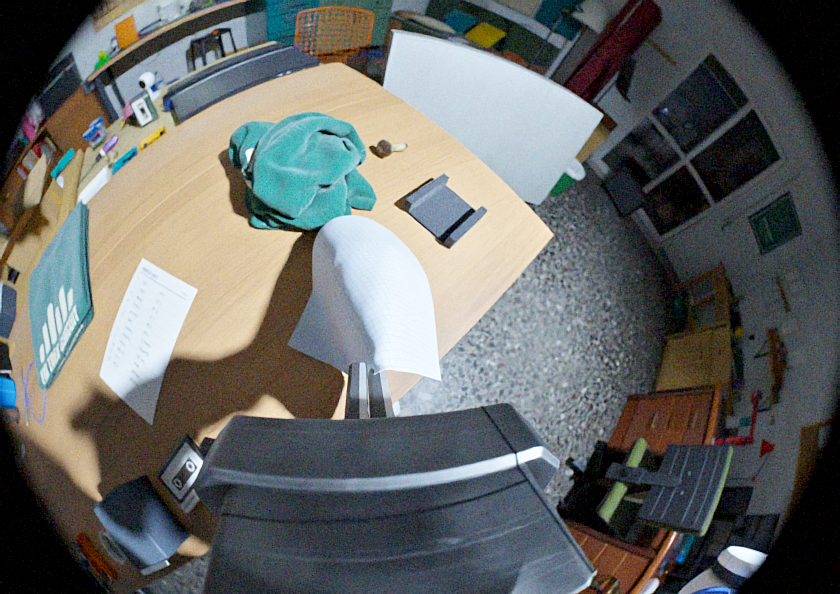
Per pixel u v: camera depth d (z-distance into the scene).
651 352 1.589
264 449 0.051
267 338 0.275
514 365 1.209
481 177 0.452
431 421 0.070
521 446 0.059
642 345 1.568
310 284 0.310
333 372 0.285
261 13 0.816
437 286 0.354
